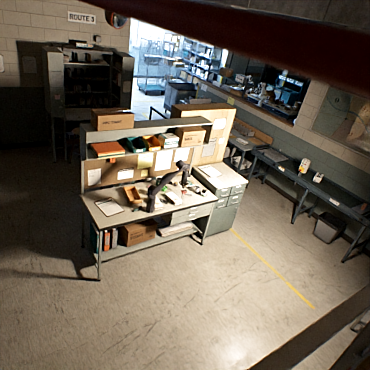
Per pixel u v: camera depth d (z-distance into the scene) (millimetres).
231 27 305
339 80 228
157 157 3857
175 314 3332
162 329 3156
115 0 513
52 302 3211
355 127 4628
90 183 3511
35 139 5967
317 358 3165
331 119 4921
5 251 3685
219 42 328
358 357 1840
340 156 4897
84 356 2801
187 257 4107
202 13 341
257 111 6187
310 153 5339
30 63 5229
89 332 3001
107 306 3278
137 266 3827
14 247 3761
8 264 3531
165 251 4135
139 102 9580
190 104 4021
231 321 3373
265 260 4311
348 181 4855
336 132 4887
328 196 4590
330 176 5097
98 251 3303
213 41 338
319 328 1145
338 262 4538
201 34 349
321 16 3272
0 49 4897
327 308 3755
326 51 229
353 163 4743
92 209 3316
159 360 2882
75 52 5455
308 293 3914
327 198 4610
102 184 3614
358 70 212
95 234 3539
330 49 227
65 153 5645
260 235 4784
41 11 4925
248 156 6605
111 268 3731
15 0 4673
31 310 3097
